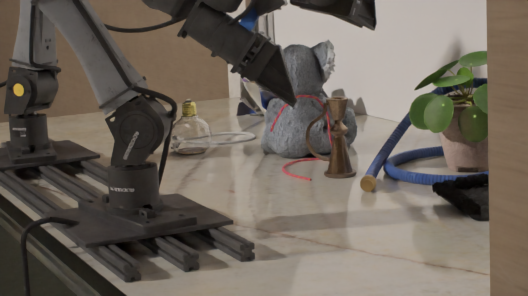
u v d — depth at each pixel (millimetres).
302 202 1571
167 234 1344
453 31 2016
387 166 1713
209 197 1630
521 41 453
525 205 463
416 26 2123
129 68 1387
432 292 1144
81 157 1858
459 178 1560
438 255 1276
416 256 1277
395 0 2179
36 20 1829
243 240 1303
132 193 1387
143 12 3949
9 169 1809
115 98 1363
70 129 2330
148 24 3915
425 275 1203
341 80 2412
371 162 1831
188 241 1390
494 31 469
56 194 1701
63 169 1897
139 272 1266
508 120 467
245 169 1823
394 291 1153
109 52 1344
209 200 1611
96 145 2120
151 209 1400
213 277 1233
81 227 1378
